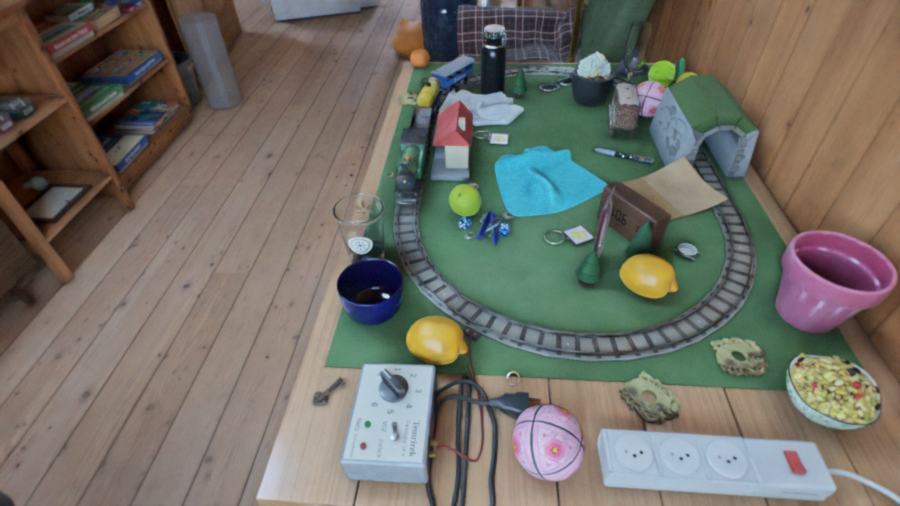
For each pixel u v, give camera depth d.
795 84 1.033
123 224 2.226
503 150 1.256
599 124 1.340
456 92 1.492
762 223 1.025
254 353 1.693
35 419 1.532
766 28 1.147
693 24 1.559
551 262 0.956
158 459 1.429
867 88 0.838
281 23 4.137
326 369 0.793
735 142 1.109
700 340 0.811
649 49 1.976
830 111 0.926
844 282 0.824
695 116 1.096
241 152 2.652
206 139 2.762
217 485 1.371
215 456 1.432
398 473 0.633
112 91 2.268
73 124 2.122
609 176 1.161
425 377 0.708
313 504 0.647
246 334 1.754
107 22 2.248
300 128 2.827
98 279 1.974
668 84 1.466
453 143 1.123
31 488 1.377
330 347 0.822
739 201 1.080
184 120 2.861
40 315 1.842
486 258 0.969
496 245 0.995
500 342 0.819
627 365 0.782
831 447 0.681
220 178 2.476
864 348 0.797
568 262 0.955
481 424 0.714
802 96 1.009
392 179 1.174
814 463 0.626
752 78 1.202
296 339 1.732
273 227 2.185
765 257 0.952
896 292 0.765
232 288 1.919
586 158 1.219
